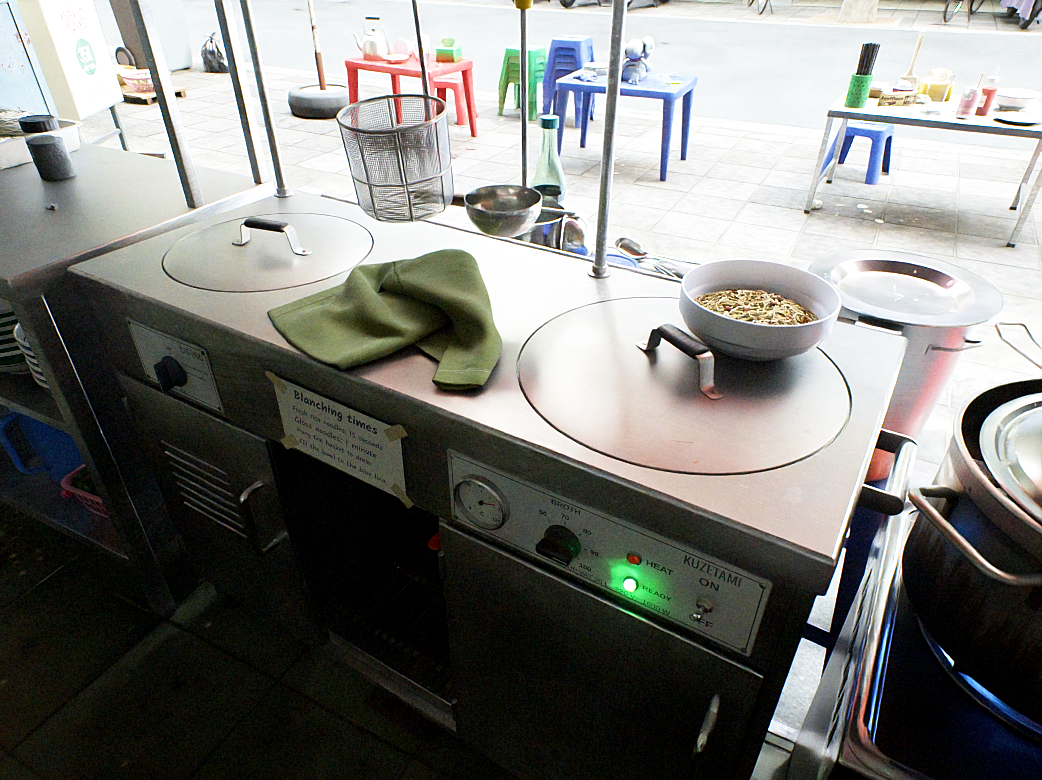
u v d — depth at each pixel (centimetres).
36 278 99.3
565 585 74.3
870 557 87.0
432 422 72.6
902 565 67.6
